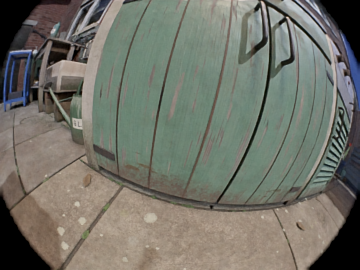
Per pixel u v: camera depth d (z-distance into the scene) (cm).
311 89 12.7
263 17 8.3
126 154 24.5
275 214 22.2
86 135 26.5
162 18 14.7
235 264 8.4
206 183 23.6
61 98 46.3
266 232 15.6
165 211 24.6
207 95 18.4
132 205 23.5
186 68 17.6
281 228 14.6
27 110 34.6
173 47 16.6
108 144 24.6
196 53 16.5
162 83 18.9
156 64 18.0
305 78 12.5
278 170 20.2
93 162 29.3
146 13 14.4
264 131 18.4
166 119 20.7
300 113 15.4
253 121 18.3
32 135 21.5
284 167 19.7
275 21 9.7
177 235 17.8
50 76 36.6
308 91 13.2
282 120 17.0
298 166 18.8
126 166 25.6
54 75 35.7
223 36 14.6
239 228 19.7
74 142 38.4
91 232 10.8
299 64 12.0
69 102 55.5
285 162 19.3
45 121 40.2
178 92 19.0
